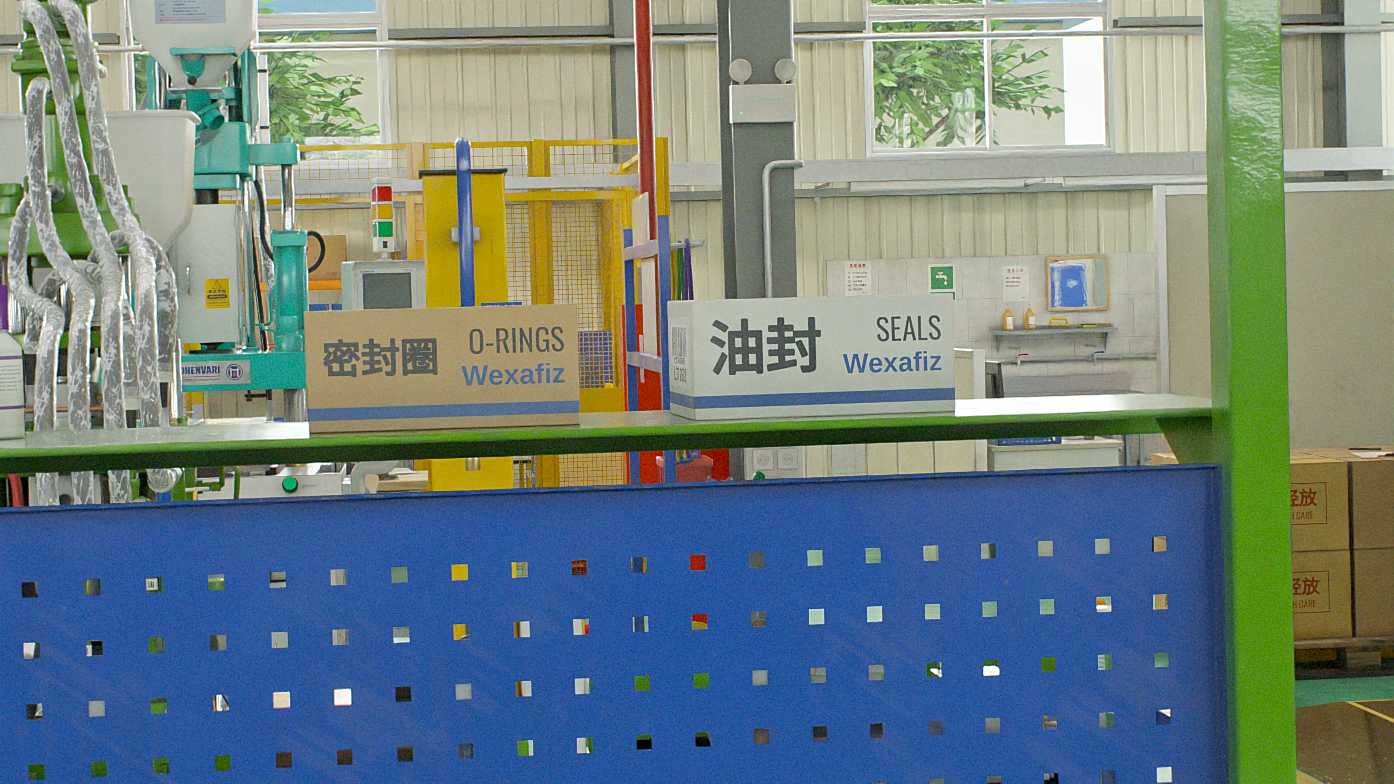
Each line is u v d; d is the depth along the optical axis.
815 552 14.686
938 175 16.447
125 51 15.902
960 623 1.572
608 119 16.814
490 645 1.538
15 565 1.504
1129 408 1.609
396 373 1.589
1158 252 10.815
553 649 1.543
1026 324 17.064
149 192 4.505
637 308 10.769
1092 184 16.587
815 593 1.561
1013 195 17.153
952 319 1.631
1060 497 1.577
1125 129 17.229
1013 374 17.154
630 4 16.320
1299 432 10.918
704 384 1.608
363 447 1.752
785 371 1.616
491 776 1.541
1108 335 17.223
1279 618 1.566
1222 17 1.551
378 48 16.093
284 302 8.180
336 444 1.536
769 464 10.299
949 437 1.801
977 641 1.574
